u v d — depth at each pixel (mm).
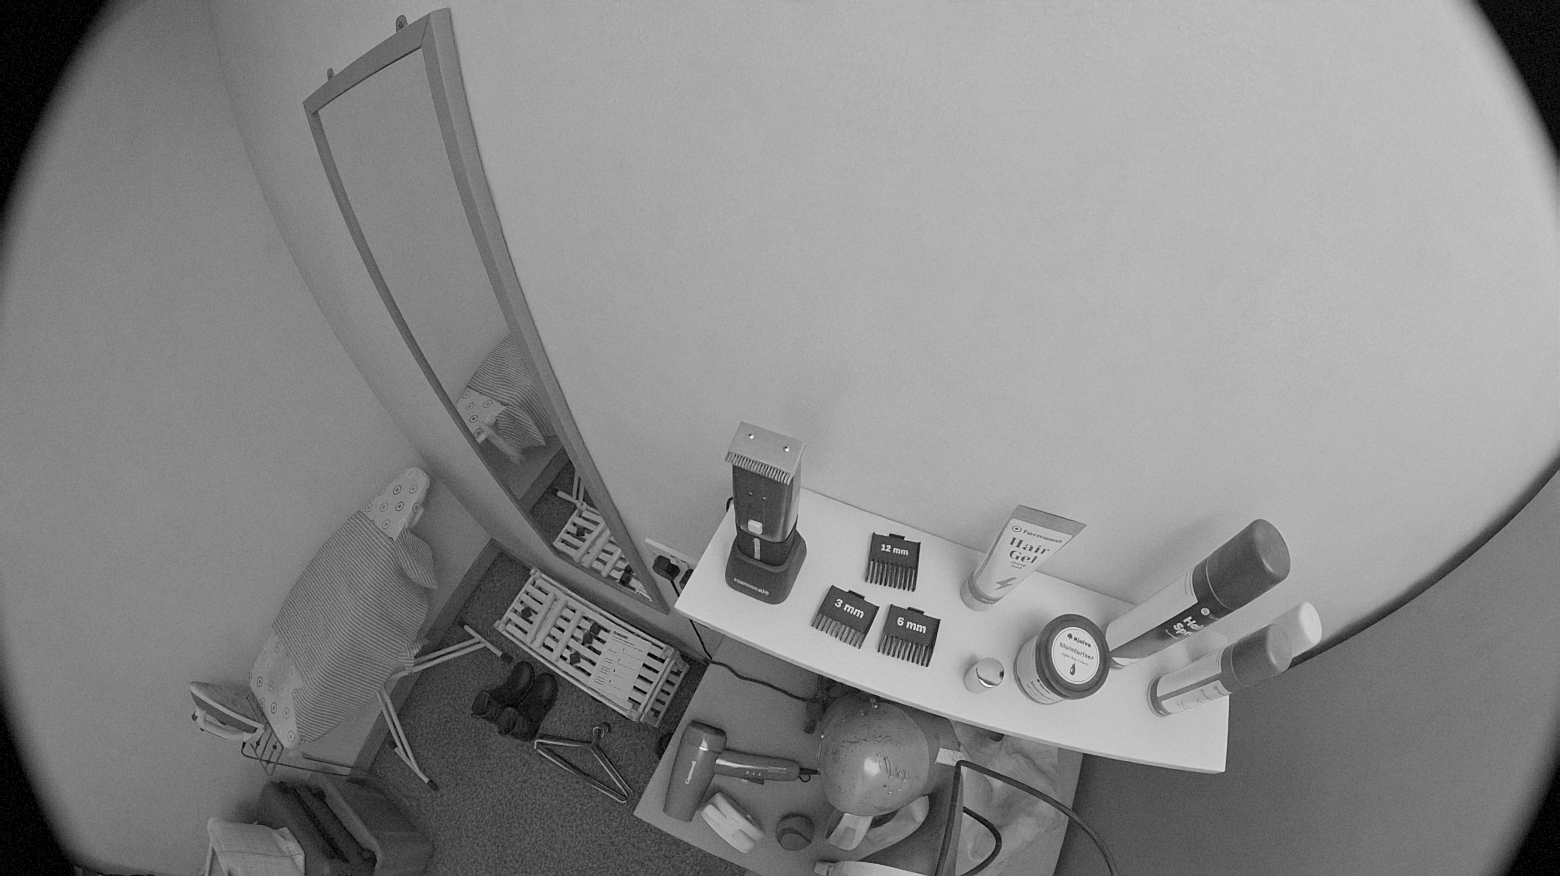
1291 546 250
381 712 1233
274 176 415
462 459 1028
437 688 1427
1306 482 208
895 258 258
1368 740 154
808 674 820
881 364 324
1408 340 99
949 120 183
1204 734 303
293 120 293
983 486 373
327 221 460
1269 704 337
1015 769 679
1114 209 178
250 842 332
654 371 432
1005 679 360
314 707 662
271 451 735
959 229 227
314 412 857
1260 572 198
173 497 429
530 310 435
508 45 205
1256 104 96
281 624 747
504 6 178
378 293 561
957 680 361
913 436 364
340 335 836
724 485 544
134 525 303
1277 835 208
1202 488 268
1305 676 294
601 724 1428
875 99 189
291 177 400
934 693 354
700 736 672
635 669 1334
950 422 337
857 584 416
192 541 492
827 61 180
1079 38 123
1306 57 59
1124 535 341
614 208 300
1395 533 167
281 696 634
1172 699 303
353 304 647
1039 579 421
